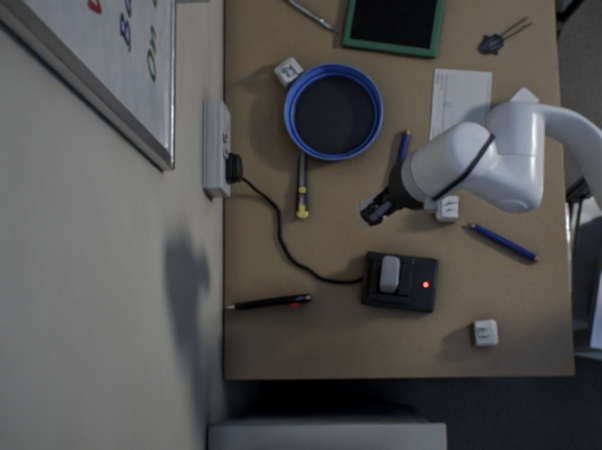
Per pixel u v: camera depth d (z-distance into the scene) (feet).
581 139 4.003
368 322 5.456
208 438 4.901
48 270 2.586
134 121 3.344
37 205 2.512
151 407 3.730
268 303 5.379
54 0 2.566
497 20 5.683
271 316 5.501
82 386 2.861
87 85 2.803
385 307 5.416
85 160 2.943
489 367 5.368
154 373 3.793
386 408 6.706
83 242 2.903
